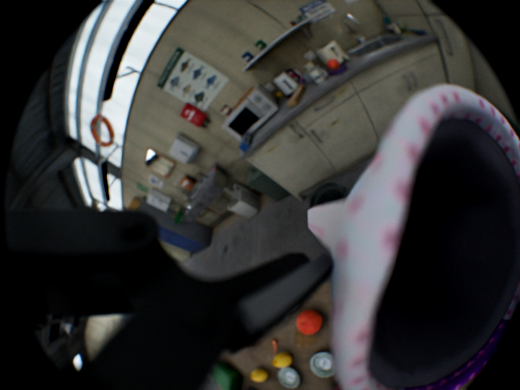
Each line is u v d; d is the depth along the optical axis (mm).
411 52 307
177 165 1959
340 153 1188
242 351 535
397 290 74
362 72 601
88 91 640
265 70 1032
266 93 1078
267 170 1379
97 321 4215
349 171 1422
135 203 2428
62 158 896
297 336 422
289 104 887
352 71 593
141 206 2374
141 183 2193
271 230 1947
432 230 66
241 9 474
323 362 301
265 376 362
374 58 468
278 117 1006
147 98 1073
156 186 2287
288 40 770
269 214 2125
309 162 1292
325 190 1289
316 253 1337
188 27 540
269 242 1876
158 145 1638
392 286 83
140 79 850
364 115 869
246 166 2042
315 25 600
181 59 822
